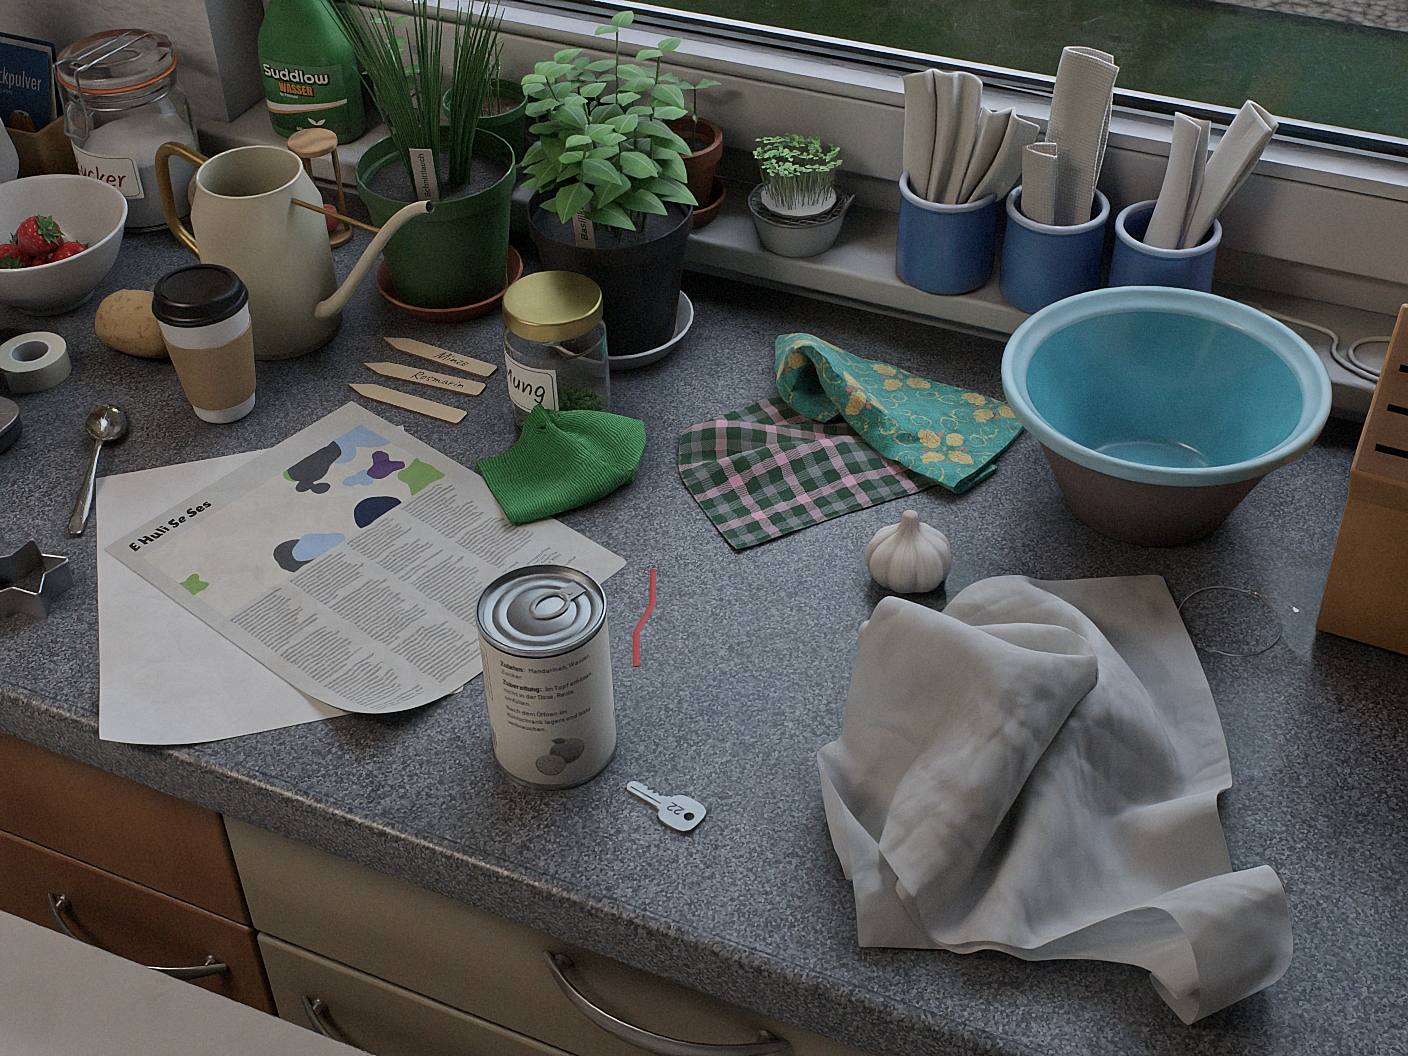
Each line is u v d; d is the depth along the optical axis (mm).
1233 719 1113
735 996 1010
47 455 1342
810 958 991
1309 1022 952
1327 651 1154
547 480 1286
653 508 1278
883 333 1429
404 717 1134
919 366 1395
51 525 1282
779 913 1014
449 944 1145
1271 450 1154
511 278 1485
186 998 1157
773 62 1428
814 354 1324
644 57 1300
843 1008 975
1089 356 1282
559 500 1267
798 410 1342
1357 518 1089
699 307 1463
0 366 1395
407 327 1453
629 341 1387
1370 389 1286
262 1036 1135
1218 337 1269
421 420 1361
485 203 1391
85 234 1521
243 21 1608
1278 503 1263
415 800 1083
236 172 1415
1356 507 1084
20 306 1454
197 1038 1135
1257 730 1106
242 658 1176
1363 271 1314
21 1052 1131
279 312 1397
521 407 1321
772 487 1285
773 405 1358
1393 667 1142
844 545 1243
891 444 1302
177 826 1202
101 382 1409
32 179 1513
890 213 1477
